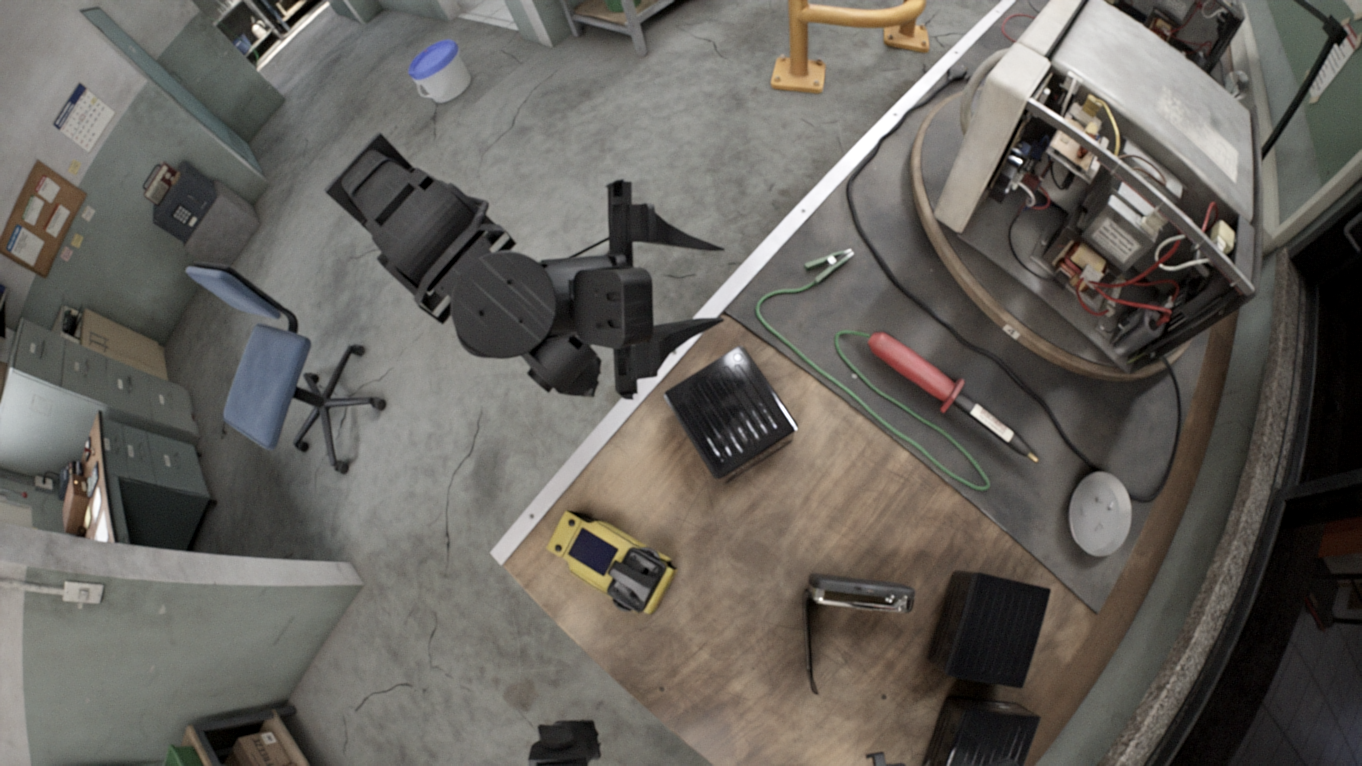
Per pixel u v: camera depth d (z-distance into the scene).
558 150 1.979
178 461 1.668
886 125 0.699
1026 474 0.532
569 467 0.629
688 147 1.864
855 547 0.553
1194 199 0.327
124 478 1.272
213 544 1.791
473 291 0.257
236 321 2.164
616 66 2.098
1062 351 0.522
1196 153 0.301
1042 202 0.557
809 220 0.670
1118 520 0.480
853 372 0.604
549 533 0.615
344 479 1.725
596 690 1.381
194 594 0.878
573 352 0.535
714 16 2.121
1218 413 0.487
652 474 0.614
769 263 0.661
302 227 2.237
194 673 0.958
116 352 1.766
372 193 0.335
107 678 0.611
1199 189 0.313
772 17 2.059
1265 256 0.458
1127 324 0.449
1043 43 0.348
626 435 0.633
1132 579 0.468
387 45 2.732
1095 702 0.417
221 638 1.031
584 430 1.609
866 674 0.510
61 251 1.263
